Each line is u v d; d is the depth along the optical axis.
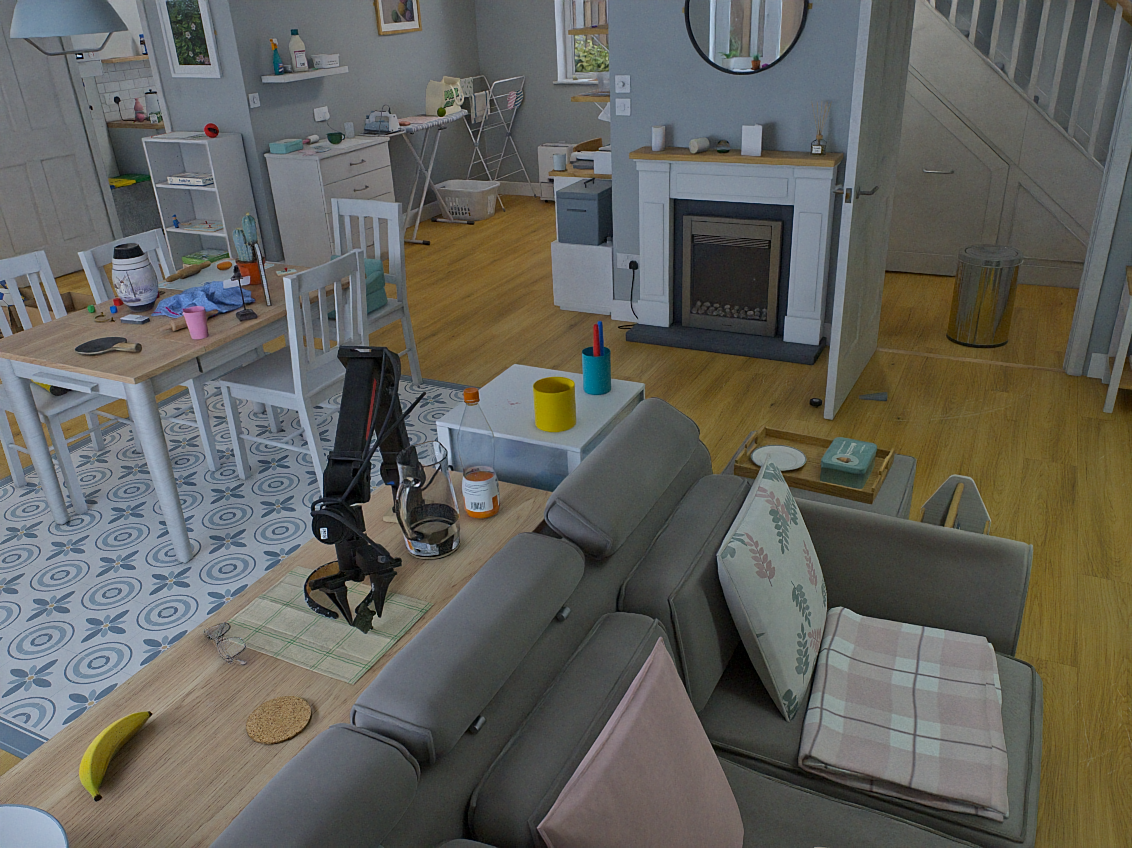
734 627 1.960
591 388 2.301
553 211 8.007
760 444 2.982
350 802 1.175
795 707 1.849
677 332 5.032
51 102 6.529
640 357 4.862
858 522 2.215
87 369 2.997
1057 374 4.420
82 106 6.774
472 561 1.810
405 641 1.598
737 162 4.486
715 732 1.831
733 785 1.710
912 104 5.527
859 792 1.715
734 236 4.762
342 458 1.576
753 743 1.804
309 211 6.202
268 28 6.042
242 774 1.343
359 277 3.571
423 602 1.695
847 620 2.072
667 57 4.650
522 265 6.534
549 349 5.028
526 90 8.214
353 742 1.265
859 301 4.153
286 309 3.304
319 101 6.572
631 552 1.881
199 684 1.523
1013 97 5.268
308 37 6.376
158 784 1.333
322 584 1.563
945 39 5.299
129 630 2.954
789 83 4.441
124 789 1.327
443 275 6.400
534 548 1.682
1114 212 4.042
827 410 4.061
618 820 1.257
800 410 4.192
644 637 1.631
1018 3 5.815
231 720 1.444
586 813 1.233
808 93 4.421
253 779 1.333
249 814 1.161
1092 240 4.182
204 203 6.488
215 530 3.482
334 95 6.700
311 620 1.661
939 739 1.761
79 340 3.254
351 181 6.306
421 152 7.324
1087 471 3.582
